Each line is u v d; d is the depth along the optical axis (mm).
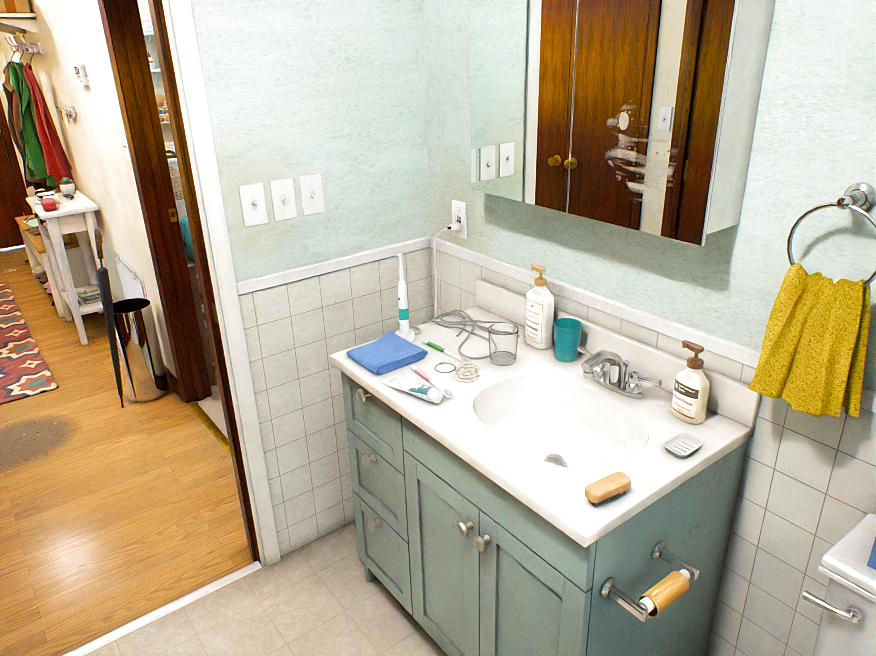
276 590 2152
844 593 1164
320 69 1833
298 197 1912
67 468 2800
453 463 1494
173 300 3063
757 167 1293
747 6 1141
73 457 2872
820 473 1356
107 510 2542
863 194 1139
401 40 1956
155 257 2965
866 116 1121
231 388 1973
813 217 1234
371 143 2002
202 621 2046
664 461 1337
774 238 1303
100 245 2958
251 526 2216
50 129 4048
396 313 2264
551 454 1567
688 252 1466
